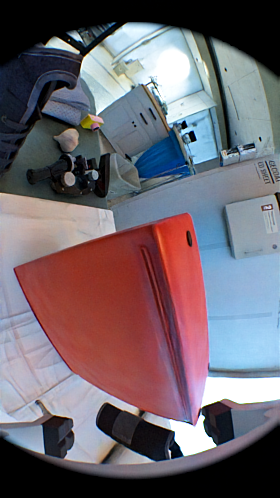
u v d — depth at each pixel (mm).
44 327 198
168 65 3057
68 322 129
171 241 60
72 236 307
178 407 94
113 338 96
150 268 62
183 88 3977
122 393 140
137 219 1316
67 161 251
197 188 1000
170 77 3560
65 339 158
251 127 2883
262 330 768
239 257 735
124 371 109
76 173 299
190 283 83
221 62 1997
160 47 2367
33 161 236
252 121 2639
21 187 215
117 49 2473
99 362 129
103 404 261
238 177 820
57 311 135
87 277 87
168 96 4453
